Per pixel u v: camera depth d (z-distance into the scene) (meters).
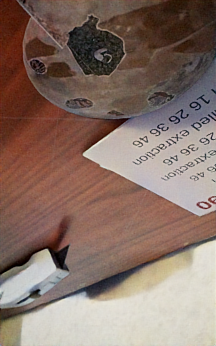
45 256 0.312
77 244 0.312
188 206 0.240
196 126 0.174
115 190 0.235
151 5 0.108
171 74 0.131
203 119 0.169
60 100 0.147
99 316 0.401
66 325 0.450
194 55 0.125
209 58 0.129
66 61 0.128
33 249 0.324
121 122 0.180
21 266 0.346
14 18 0.134
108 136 0.182
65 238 0.302
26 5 0.108
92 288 0.432
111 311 0.387
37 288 0.312
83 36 0.117
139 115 0.168
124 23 0.112
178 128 0.175
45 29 0.113
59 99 0.146
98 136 0.189
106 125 0.182
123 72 0.130
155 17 0.111
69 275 0.383
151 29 0.114
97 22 0.111
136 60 0.125
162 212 0.258
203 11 0.112
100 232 0.290
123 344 0.354
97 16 0.110
